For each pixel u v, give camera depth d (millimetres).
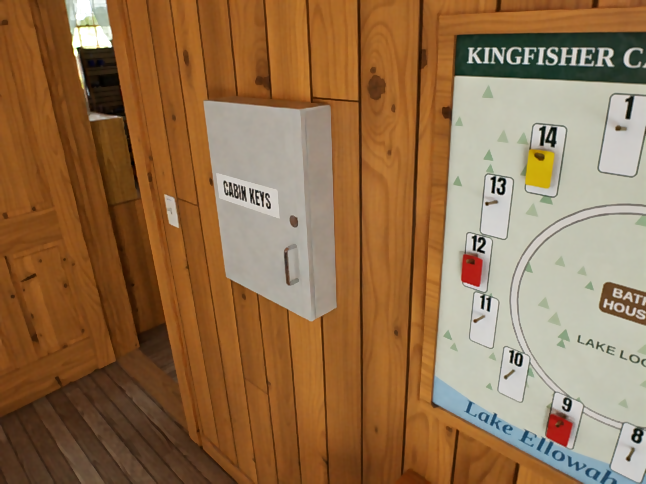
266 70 1133
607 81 631
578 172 695
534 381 857
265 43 1106
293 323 1387
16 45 2127
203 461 2196
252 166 1137
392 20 852
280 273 1192
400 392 1148
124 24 1548
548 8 667
